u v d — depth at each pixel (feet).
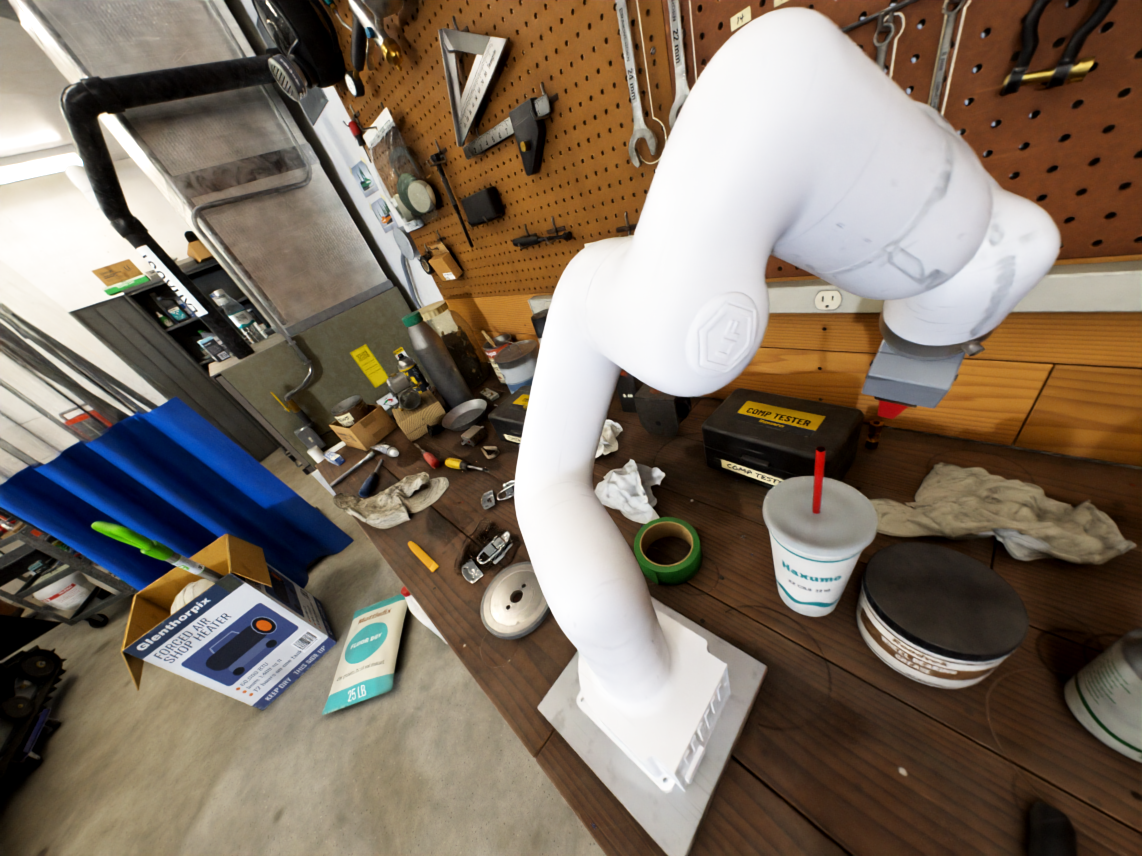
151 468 5.257
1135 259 1.214
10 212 9.576
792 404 1.958
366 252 4.957
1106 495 1.465
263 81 3.693
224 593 4.842
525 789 3.811
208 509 5.794
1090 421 1.514
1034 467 1.635
